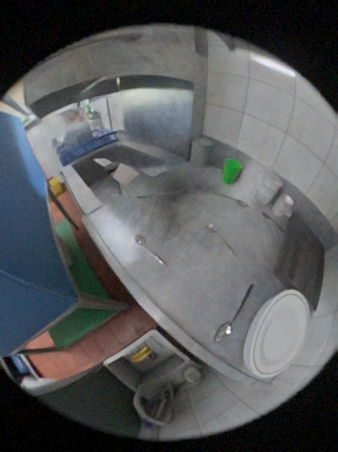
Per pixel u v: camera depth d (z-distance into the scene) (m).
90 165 0.853
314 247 0.305
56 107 0.342
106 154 0.886
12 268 0.125
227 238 0.385
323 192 0.228
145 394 0.368
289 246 0.354
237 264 0.337
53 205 1.771
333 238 0.224
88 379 0.288
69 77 0.077
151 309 0.271
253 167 0.462
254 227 0.407
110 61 0.092
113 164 0.702
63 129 1.421
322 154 0.148
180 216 0.432
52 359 0.554
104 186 0.953
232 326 0.234
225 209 0.451
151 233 0.398
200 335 0.241
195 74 0.239
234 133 0.436
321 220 0.274
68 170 0.674
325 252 0.285
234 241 0.378
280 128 0.251
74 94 0.350
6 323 0.095
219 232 0.397
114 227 0.411
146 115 0.592
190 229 0.404
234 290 0.297
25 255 0.191
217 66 0.181
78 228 1.480
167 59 0.143
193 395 0.269
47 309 0.225
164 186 0.519
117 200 0.480
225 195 0.494
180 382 0.439
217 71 0.210
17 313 0.134
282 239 0.376
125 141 0.875
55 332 0.626
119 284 1.136
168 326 0.248
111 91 0.493
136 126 0.719
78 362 0.634
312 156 0.201
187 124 0.483
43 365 0.435
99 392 0.231
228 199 0.481
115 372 0.472
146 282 0.319
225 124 0.433
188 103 0.387
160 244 0.377
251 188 0.533
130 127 0.765
